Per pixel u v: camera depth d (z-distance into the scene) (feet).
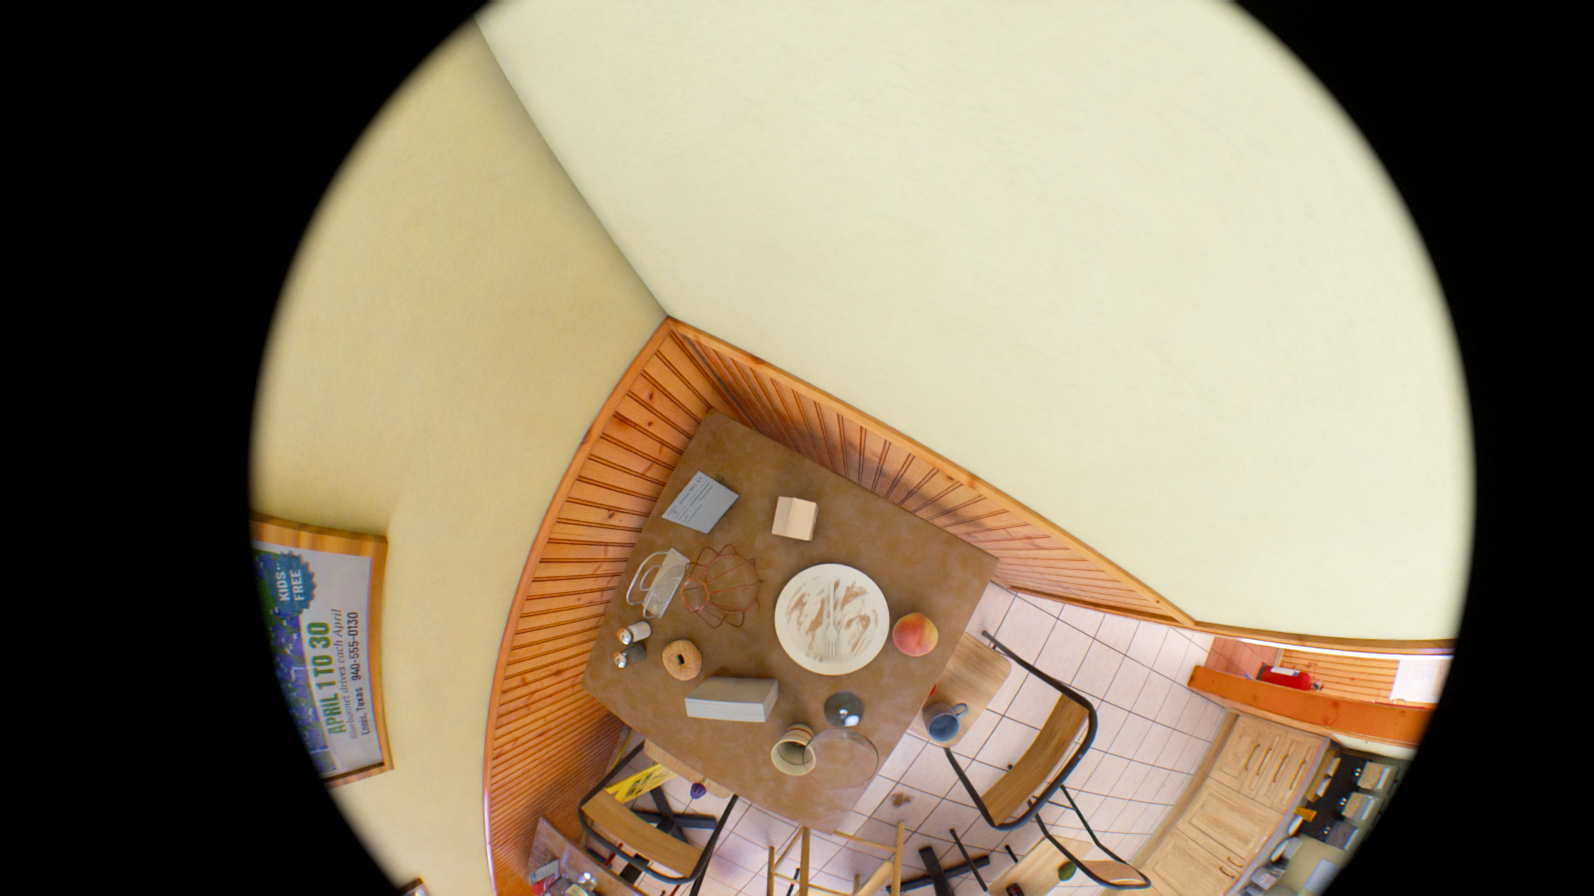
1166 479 0.759
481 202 0.453
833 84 0.315
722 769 1.951
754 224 0.739
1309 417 0.291
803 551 2.236
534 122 0.401
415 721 0.603
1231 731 3.671
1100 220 0.348
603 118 0.429
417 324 0.466
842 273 0.793
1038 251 0.468
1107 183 0.289
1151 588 1.507
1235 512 0.636
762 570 2.210
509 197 0.541
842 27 0.209
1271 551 0.609
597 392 1.536
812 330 1.152
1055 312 0.566
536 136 0.454
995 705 4.289
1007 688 4.333
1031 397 0.853
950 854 3.782
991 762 4.122
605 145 0.534
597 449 1.736
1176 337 0.426
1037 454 1.098
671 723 2.000
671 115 0.426
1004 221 0.450
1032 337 0.663
